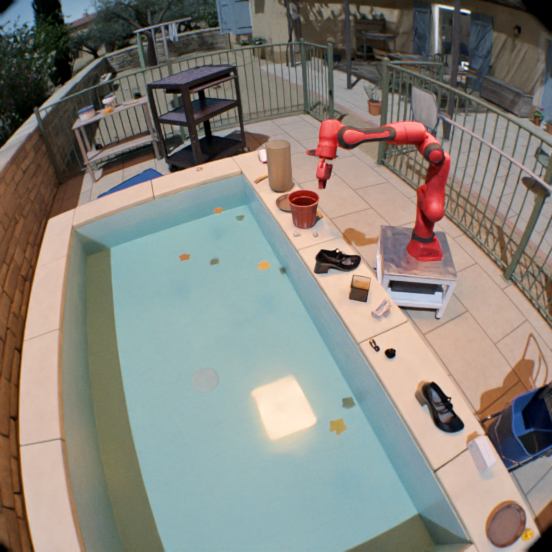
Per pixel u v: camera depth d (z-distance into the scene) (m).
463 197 2.817
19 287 2.233
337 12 6.804
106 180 3.609
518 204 2.721
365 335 1.306
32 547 1.011
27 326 1.465
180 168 3.543
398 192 2.899
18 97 5.875
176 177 2.327
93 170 3.901
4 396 1.543
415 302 1.866
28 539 1.022
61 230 2.047
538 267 2.121
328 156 1.405
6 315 1.898
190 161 3.208
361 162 3.322
